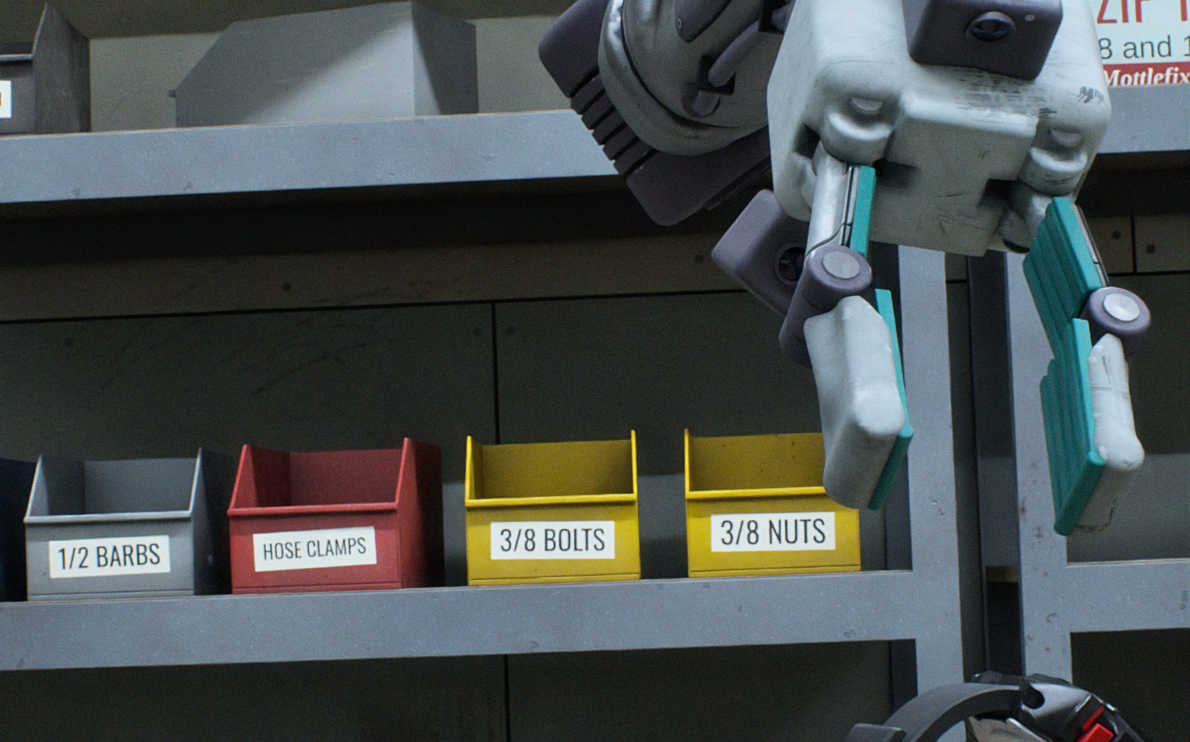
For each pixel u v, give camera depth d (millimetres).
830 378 643
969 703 561
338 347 2869
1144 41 2489
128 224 2881
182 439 2872
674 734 2827
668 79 973
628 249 2860
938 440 2381
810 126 697
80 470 2690
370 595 2398
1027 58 688
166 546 2466
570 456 2673
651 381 2851
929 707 567
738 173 1063
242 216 2876
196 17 2898
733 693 2827
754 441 2677
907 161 695
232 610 2403
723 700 2827
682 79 967
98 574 2467
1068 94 694
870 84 686
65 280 2888
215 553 2579
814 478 2672
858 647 2823
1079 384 648
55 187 2434
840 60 686
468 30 2700
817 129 696
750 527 2440
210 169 2428
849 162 693
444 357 2863
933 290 2389
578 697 2834
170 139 2432
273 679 2851
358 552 2431
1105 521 644
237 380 2872
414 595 2396
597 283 2860
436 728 2840
